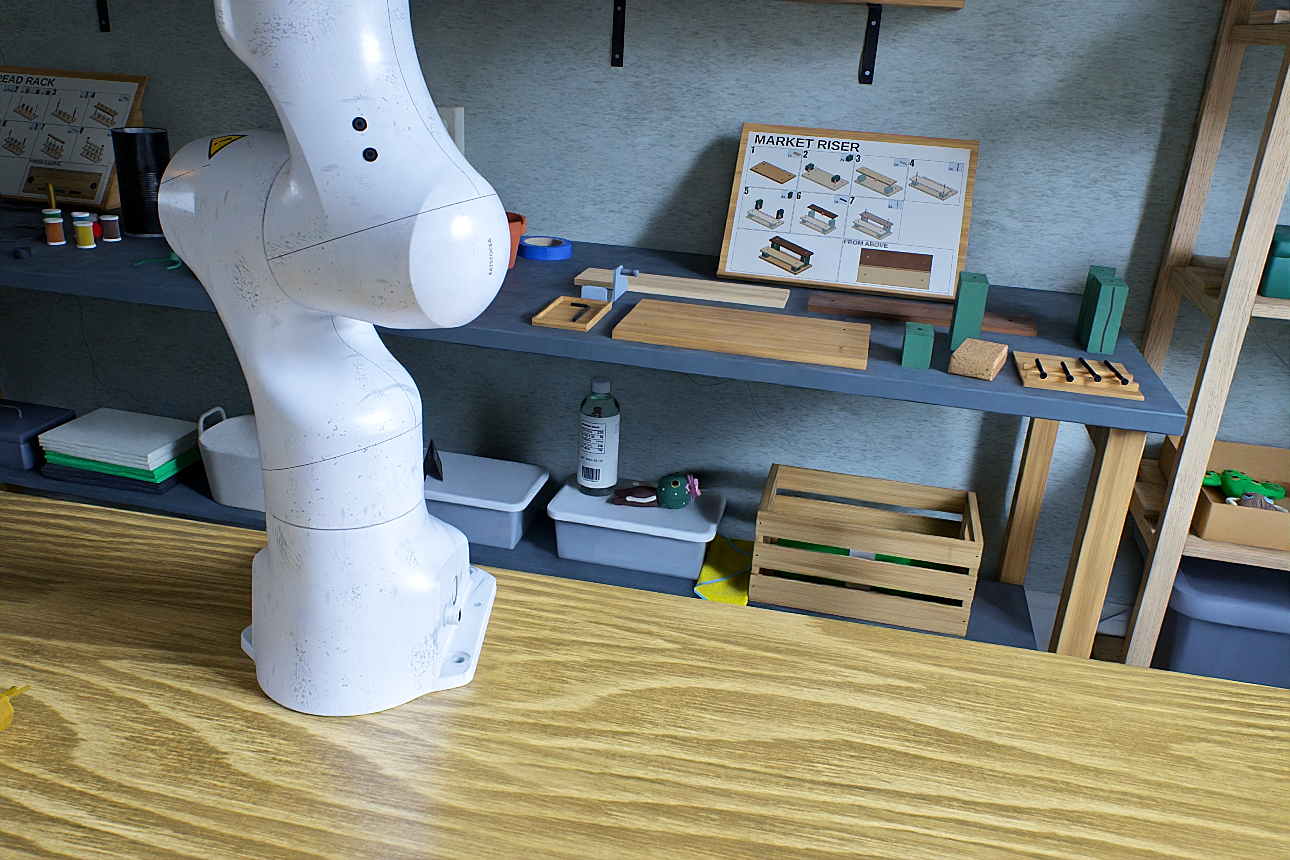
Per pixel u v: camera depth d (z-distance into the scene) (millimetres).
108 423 2434
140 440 2352
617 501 2133
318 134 578
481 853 615
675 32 2041
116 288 1704
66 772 659
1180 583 1822
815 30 1980
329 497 678
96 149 2252
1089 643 1563
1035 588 2279
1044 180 1979
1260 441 2057
